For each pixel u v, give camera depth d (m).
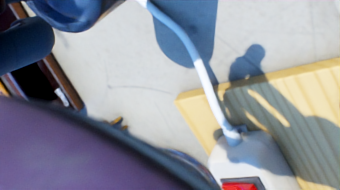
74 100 0.523
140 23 0.416
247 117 0.406
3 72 0.130
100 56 0.471
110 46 0.454
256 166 0.386
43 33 0.136
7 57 0.128
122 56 0.455
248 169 0.393
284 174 0.409
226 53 0.392
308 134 0.385
